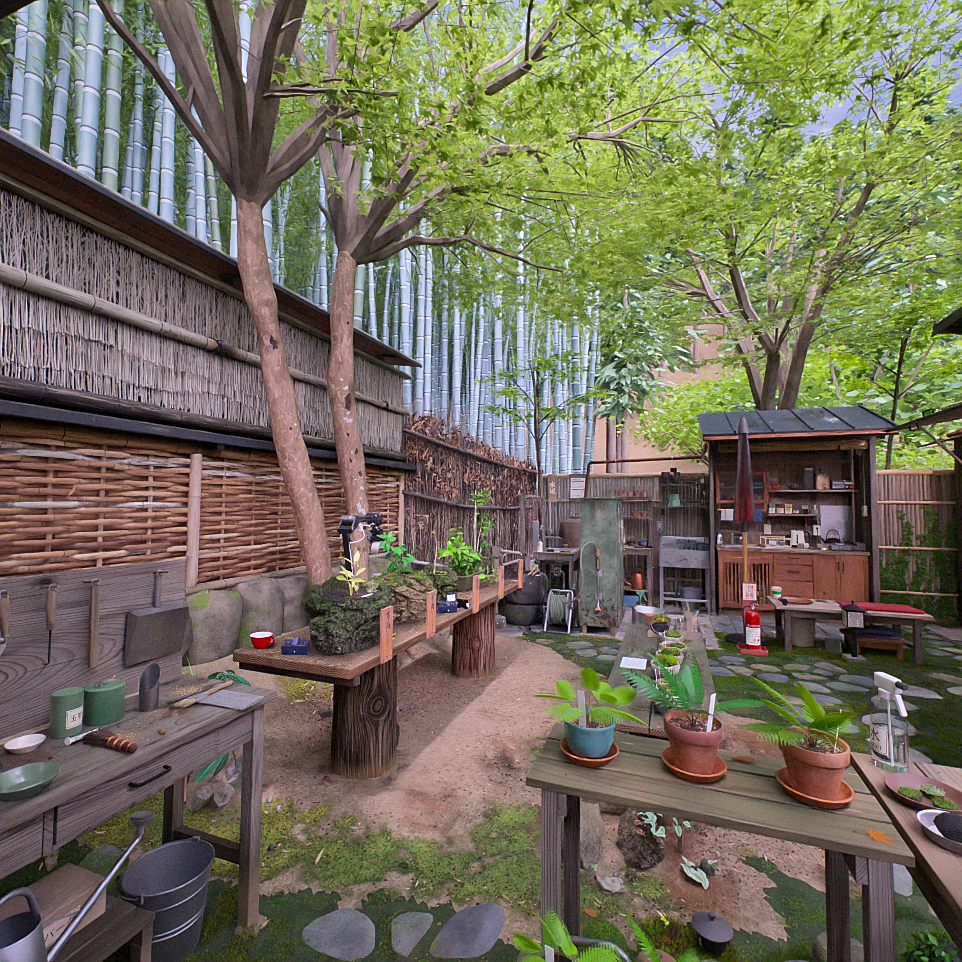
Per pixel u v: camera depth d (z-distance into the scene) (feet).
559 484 24.930
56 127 18.490
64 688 4.575
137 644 5.370
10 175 7.385
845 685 12.538
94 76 13.328
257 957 4.903
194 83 9.132
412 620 9.223
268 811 7.233
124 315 8.726
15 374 7.463
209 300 10.574
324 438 13.760
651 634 10.718
